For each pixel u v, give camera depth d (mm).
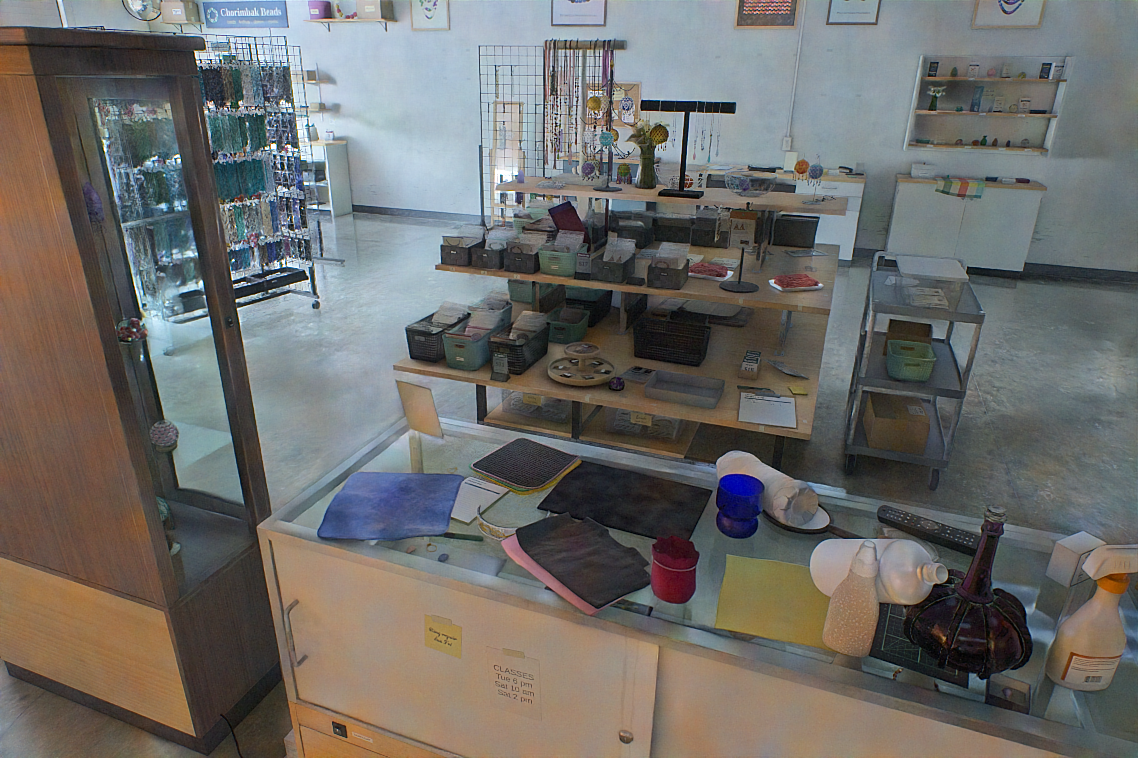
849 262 7197
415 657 1362
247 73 5087
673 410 2921
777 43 7184
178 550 1991
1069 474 3498
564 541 1318
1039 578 2764
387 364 4680
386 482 1509
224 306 1807
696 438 3790
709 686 1160
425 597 1293
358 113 9095
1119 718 2160
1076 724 2138
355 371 4564
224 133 5047
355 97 9029
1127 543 2981
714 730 1189
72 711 2131
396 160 9146
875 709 1065
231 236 5259
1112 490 3366
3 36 1291
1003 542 1387
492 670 1299
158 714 1991
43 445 1724
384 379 4453
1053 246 6980
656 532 1350
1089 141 6584
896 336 3505
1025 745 1001
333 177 9168
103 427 1617
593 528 1362
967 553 1305
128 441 1609
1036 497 3301
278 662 2224
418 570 1266
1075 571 1217
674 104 3367
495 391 4309
